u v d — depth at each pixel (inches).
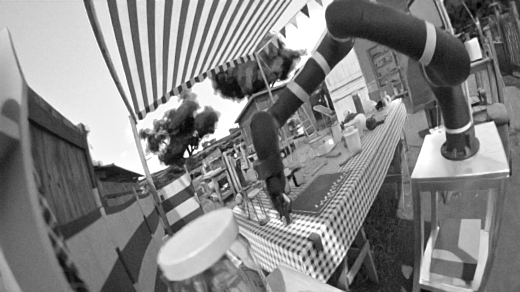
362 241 29.43
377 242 42.84
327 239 19.73
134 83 64.75
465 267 11.65
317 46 167.58
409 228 38.24
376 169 29.12
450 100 14.44
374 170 28.65
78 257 11.13
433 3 11.16
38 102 12.28
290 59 734.92
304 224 22.56
